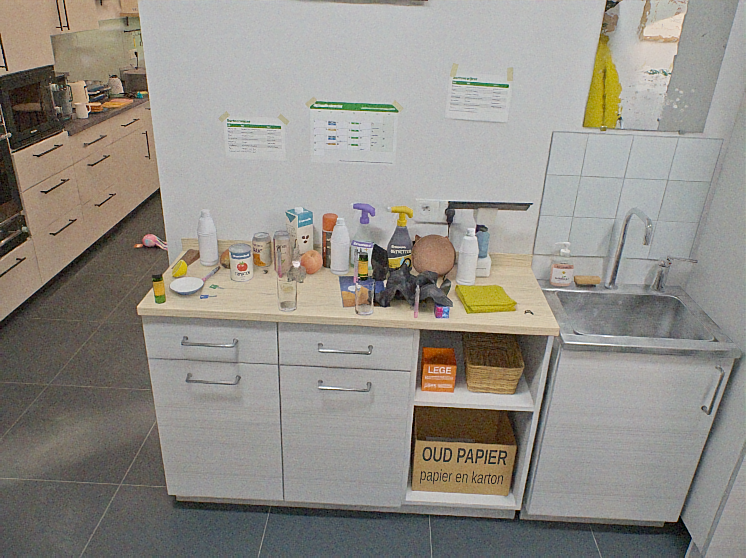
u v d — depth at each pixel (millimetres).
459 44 1905
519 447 2185
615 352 1874
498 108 1982
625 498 2134
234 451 2101
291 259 2142
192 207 2174
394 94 1978
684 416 1971
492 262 2212
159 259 4279
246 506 2294
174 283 1950
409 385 1956
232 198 2154
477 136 2029
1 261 3231
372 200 2139
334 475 2133
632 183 2075
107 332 3377
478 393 2057
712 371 1892
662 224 2136
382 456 2088
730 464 1910
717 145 2009
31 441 2569
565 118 1993
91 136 4142
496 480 2206
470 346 2286
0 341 3254
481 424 2468
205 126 2045
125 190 4723
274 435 2064
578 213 2128
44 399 2825
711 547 2016
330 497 2180
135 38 6147
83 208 4081
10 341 3257
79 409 2769
